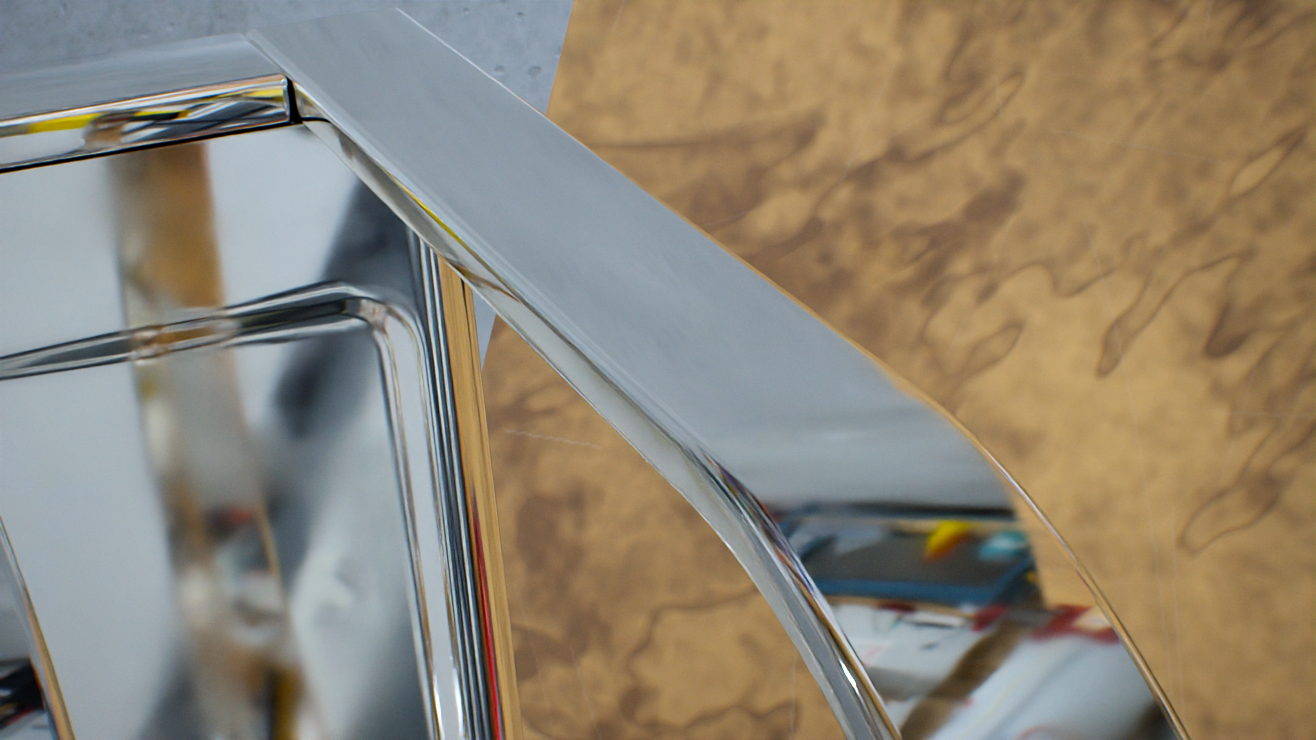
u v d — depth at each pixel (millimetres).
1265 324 338
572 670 363
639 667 360
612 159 368
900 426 112
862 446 111
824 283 357
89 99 174
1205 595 337
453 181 150
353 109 166
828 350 120
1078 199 347
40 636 102
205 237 177
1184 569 338
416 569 187
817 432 112
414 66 174
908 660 100
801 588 103
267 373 181
